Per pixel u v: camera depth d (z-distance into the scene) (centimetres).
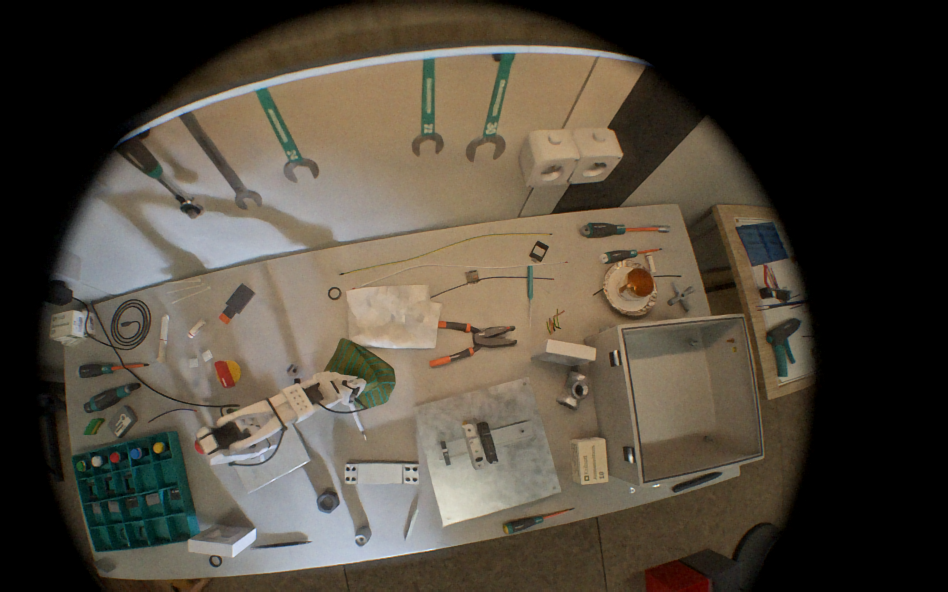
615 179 64.2
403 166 53.3
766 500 155.6
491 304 73.0
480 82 38.8
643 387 71.4
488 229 74.4
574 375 68.1
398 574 152.5
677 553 153.5
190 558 68.1
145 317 72.4
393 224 71.0
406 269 73.4
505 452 68.5
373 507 69.4
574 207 74.2
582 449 66.6
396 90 38.4
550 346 62.7
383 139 46.6
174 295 72.8
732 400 65.4
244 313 72.5
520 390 69.5
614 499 69.8
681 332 72.5
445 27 15.8
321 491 69.6
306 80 34.4
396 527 69.1
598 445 66.7
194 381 71.3
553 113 45.5
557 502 69.7
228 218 57.3
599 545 153.9
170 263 67.0
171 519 67.7
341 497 69.5
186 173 44.0
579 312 73.0
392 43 16.4
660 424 70.8
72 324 64.3
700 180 66.6
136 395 70.9
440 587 152.1
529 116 45.7
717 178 65.5
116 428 68.5
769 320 75.3
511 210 72.9
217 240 63.2
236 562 68.2
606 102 43.5
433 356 72.0
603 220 74.8
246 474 68.5
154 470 66.9
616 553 153.6
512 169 58.3
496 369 71.9
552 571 152.9
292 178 44.6
